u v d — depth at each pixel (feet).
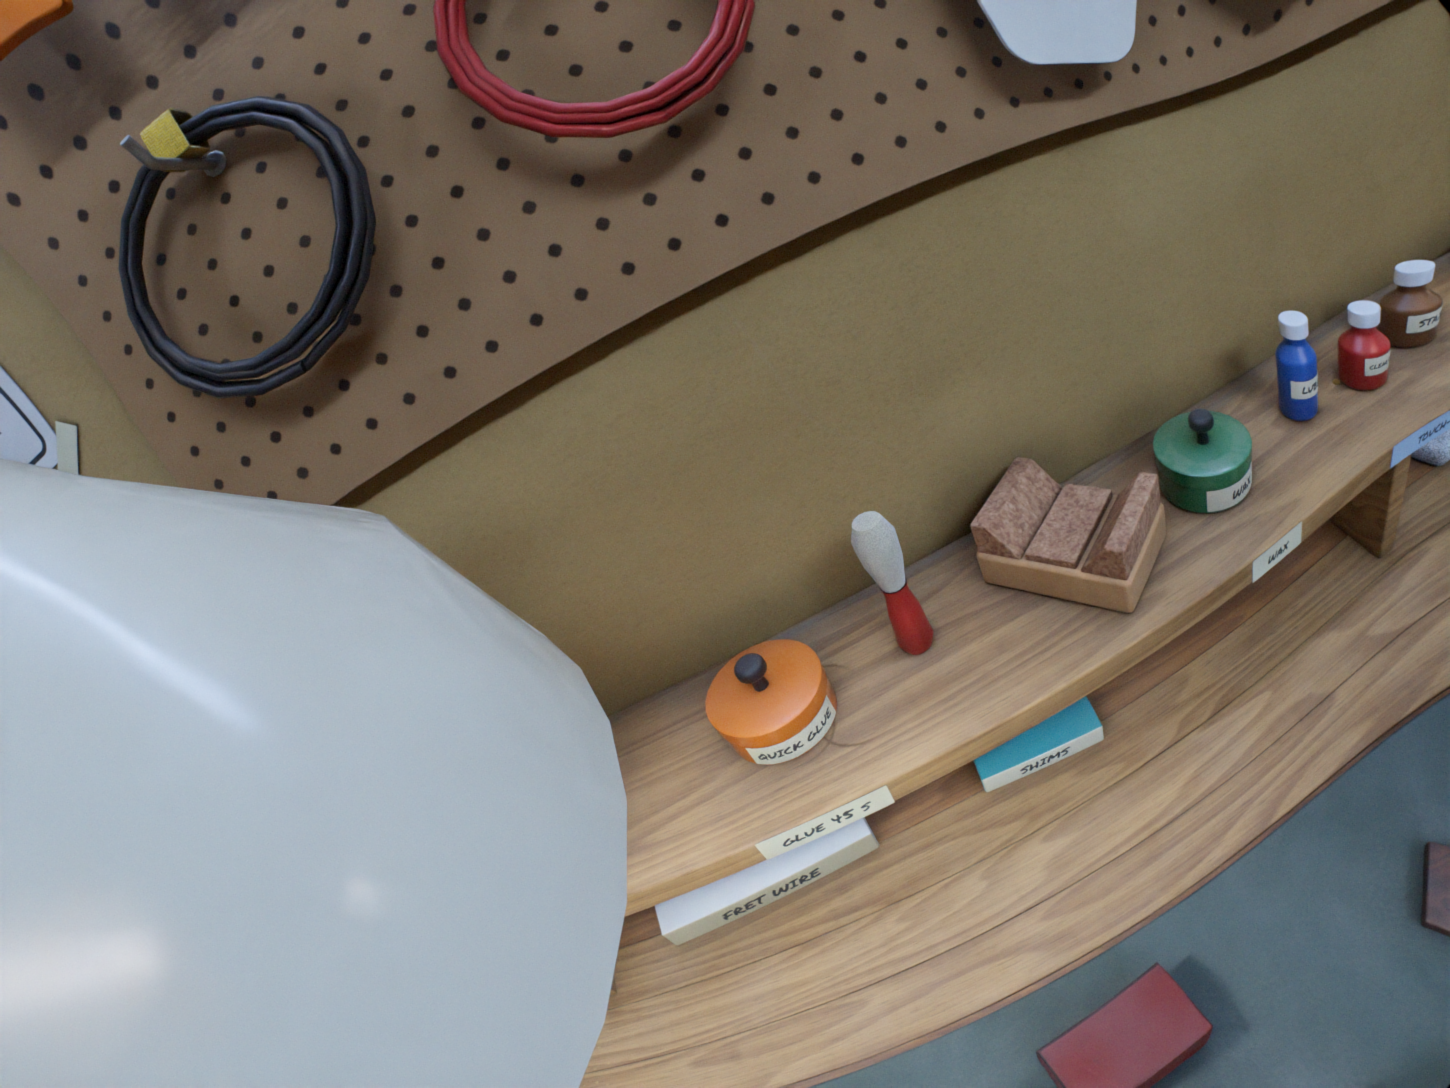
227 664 0.202
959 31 0.975
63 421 1.054
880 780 1.222
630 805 1.428
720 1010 1.412
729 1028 1.367
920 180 1.116
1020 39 0.897
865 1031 1.240
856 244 1.230
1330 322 1.457
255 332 1.034
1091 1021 0.893
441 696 0.248
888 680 1.384
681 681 1.647
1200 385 1.511
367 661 0.231
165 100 0.787
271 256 0.977
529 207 1.039
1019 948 1.234
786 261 1.227
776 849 1.254
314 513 0.317
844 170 1.091
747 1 0.826
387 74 0.872
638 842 1.347
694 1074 1.299
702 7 0.912
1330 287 1.426
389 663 0.236
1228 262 1.349
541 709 0.299
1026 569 1.328
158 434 1.068
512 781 0.252
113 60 0.743
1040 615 1.323
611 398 1.300
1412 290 1.187
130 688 0.175
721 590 1.553
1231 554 1.179
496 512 1.370
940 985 1.252
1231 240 1.320
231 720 0.189
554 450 1.330
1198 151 1.196
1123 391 1.482
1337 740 1.133
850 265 1.249
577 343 1.167
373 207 0.900
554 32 0.896
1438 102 1.200
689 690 1.612
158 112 0.792
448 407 1.178
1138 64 1.021
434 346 1.121
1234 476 1.202
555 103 0.852
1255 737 1.273
